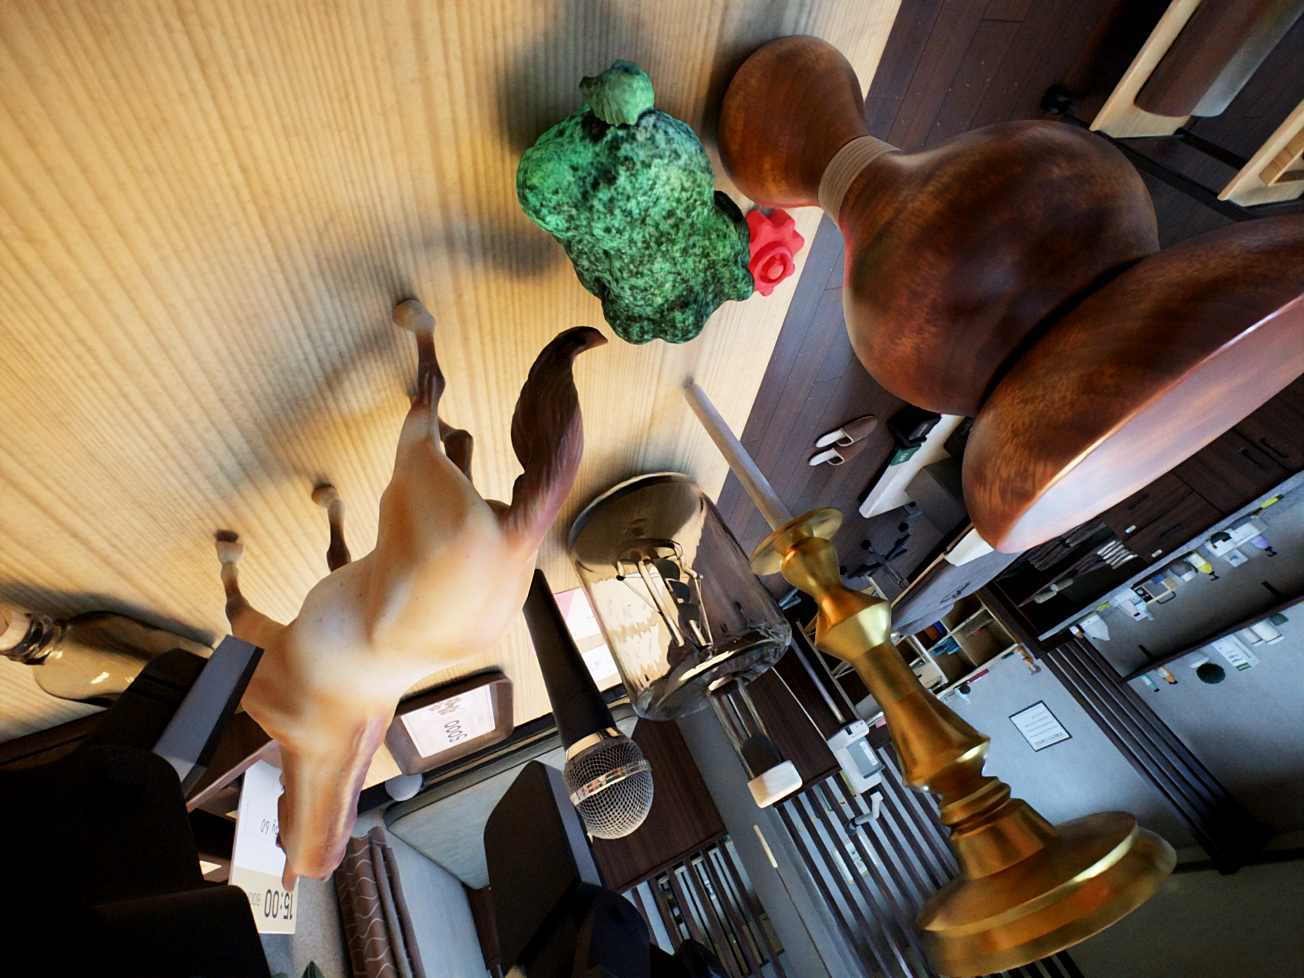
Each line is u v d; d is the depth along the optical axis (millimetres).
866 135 182
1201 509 3133
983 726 5556
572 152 168
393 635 170
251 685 209
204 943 52
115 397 201
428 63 168
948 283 134
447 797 1310
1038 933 163
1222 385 113
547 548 401
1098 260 124
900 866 5764
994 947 169
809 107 185
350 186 183
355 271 204
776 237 260
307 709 194
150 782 68
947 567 2285
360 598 180
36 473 209
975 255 130
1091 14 1209
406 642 172
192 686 90
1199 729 3874
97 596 263
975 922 174
